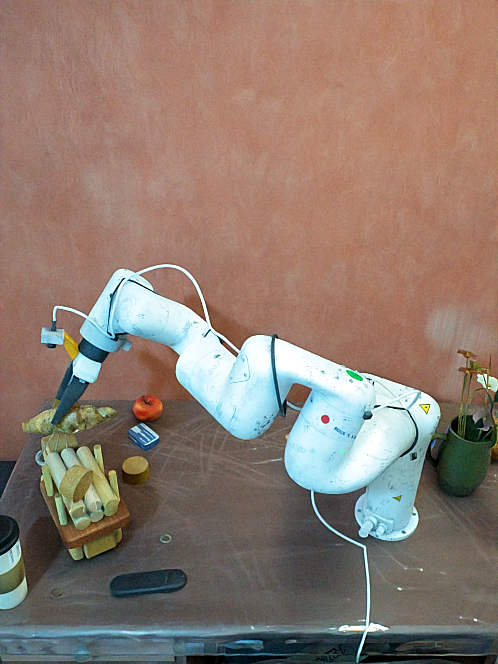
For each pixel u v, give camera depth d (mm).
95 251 1344
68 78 1153
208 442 1425
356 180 1266
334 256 1358
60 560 1148
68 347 1056
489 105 1189
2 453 1660
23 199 1279
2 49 1125
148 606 1073
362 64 1146
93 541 1094
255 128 1207
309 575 1132
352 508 1268
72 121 1195
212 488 1306
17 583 1041
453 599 1097
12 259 1352
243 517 1243
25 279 1379
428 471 1362
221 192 1276
